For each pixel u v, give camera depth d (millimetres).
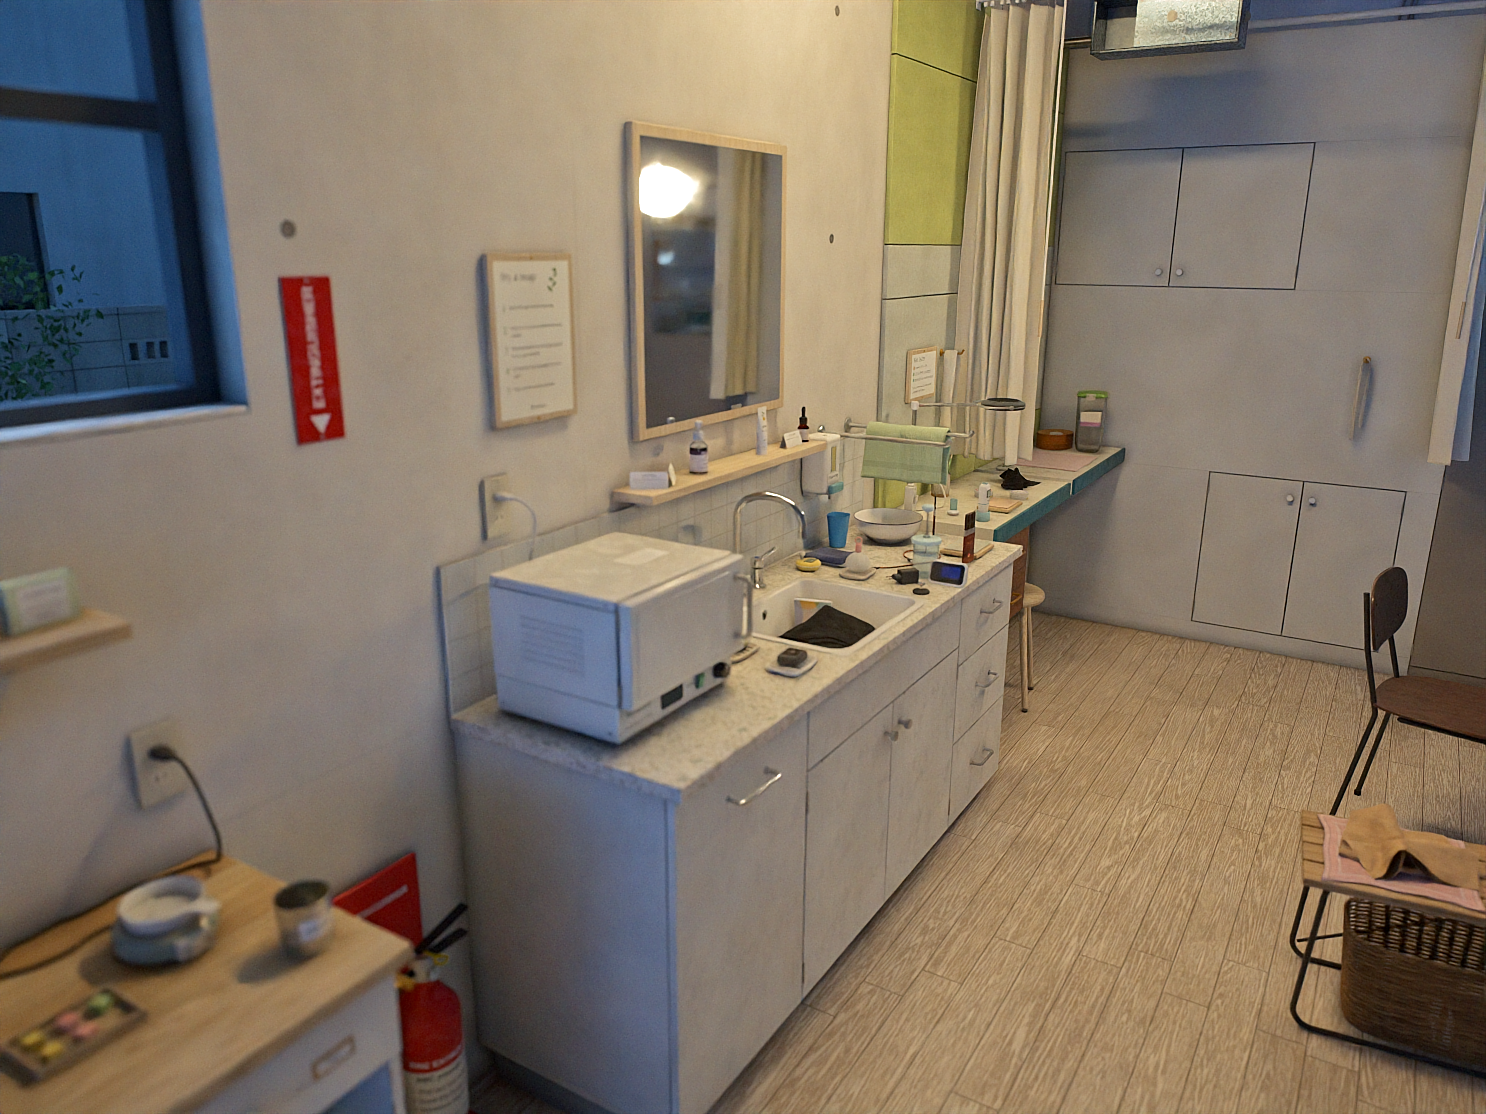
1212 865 3140
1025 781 3628
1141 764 3752
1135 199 4653
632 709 1909
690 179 2466
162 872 1619
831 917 2504
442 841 2126
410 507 1932
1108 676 4520
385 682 1943
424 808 2071
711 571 2065
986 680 3262
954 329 3995
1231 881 3061
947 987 2617
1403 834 2531
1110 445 4950
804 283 3026
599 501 2389
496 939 2187
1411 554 4415
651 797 1866
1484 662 4367
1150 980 2645
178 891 1492
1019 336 3830
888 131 3328
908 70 3348
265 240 1618
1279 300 4455
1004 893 2999
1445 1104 2266
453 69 1870
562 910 2059
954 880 3059
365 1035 1428
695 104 2474
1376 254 4241
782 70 2766
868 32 3128
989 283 3861
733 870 2059
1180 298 4651
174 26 1525
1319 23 4455
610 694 1924
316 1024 1337
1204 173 4491
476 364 2017
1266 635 4783
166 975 1391
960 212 3877
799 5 2790
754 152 2675
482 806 2113
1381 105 4123
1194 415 4730
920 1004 2558
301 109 1636
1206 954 2744
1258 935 2821
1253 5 4562
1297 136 4289
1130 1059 2388
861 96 3150
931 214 3660
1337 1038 2452
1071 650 4810
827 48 2943
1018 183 3782
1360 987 2455
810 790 2303
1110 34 3926
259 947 1447
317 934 1425
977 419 4092
